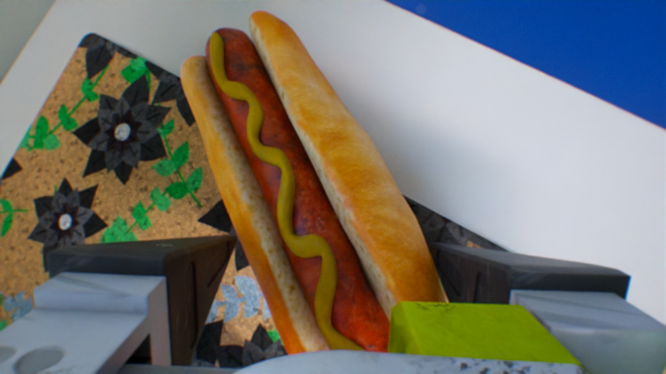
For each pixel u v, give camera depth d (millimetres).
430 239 153
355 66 178
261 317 164
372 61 176
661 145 142
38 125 213
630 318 65
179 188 184
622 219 141
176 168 186
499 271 80
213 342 167
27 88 226
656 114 384
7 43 241
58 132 208
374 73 175
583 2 430
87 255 75
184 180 184
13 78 230
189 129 188
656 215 139
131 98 200
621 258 139
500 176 154
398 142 167
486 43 445
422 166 162
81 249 78
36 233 200
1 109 228
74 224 195
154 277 75
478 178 156
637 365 63
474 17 452
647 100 390
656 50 399
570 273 75
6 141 222
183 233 179
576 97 153
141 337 66
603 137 148
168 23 208
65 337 60
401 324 53
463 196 156
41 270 195
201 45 200
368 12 181
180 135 189
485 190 155
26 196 206
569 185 148
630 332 62
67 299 68
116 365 58
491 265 84
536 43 435
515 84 159
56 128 209
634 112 391
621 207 142
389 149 167
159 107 195
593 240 143
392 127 168
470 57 166
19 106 225
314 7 188
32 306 193
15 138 221
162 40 207
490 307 57
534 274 75
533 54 433
